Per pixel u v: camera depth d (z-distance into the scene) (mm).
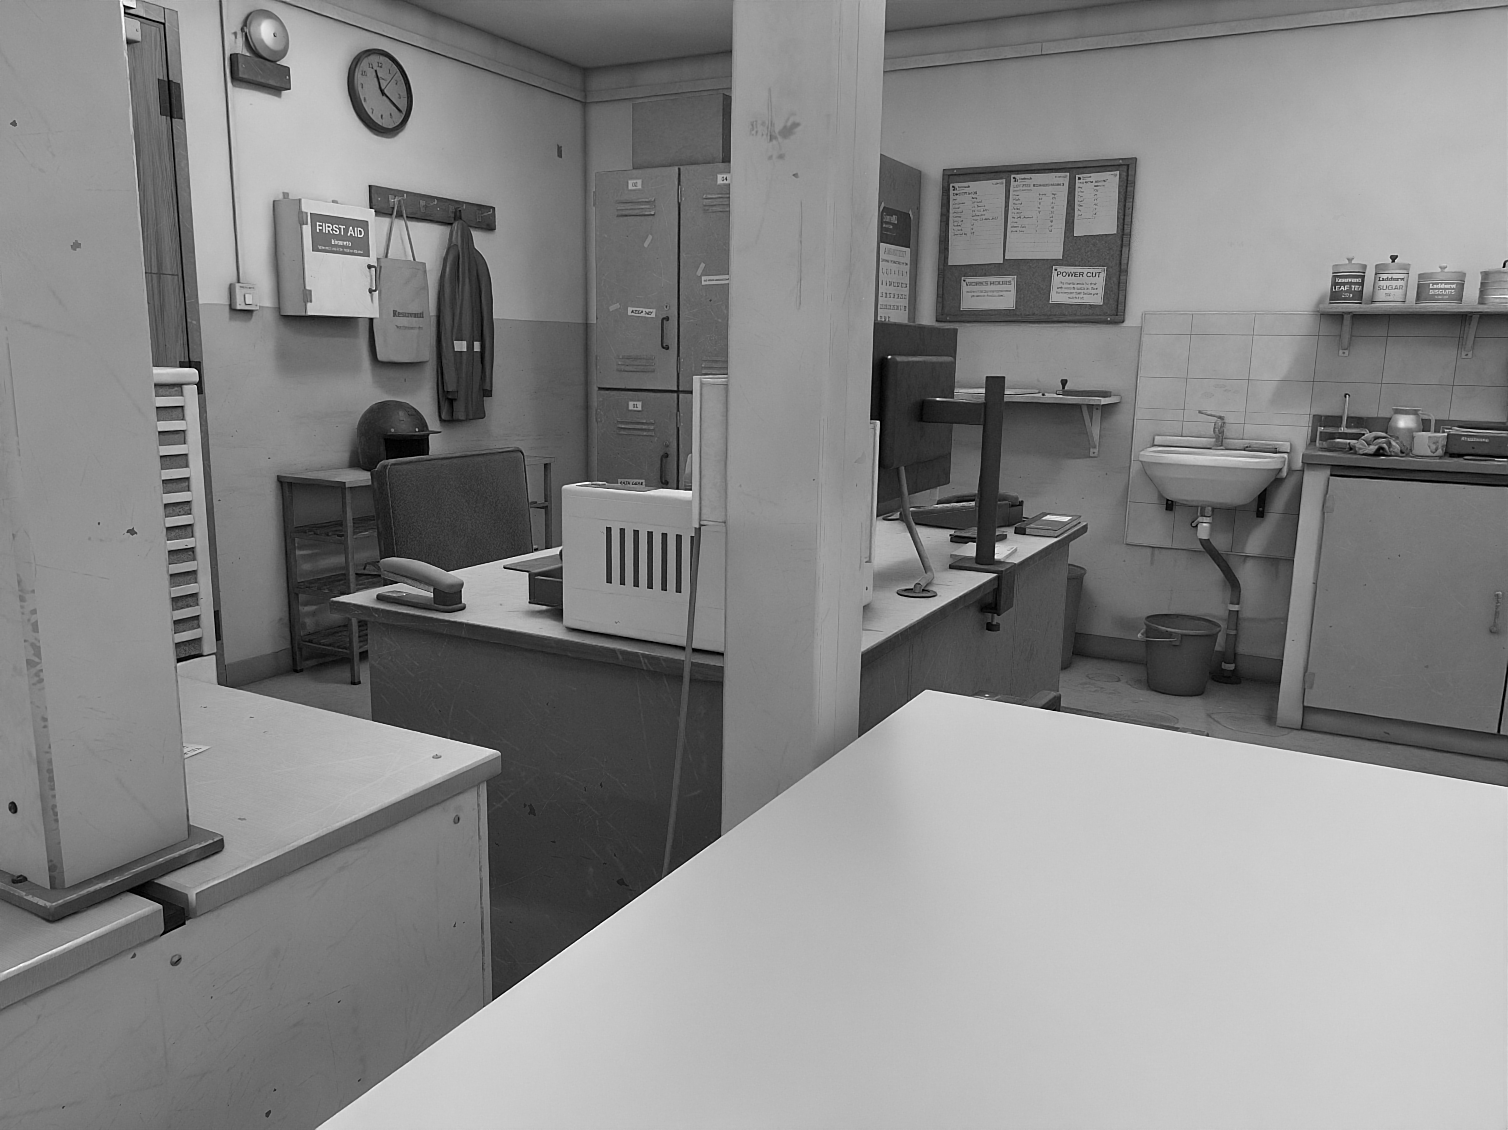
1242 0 3659
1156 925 632
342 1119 461
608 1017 535
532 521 4890
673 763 1360
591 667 1396
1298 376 3748
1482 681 3165
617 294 4437
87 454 684
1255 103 3688
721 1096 480
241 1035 782
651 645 1349
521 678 1454
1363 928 633
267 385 3634
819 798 803
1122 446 4058
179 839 768
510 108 4496
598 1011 540
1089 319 4024
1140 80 3841
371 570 3943
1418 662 3233
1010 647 2072
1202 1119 471
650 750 1373
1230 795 823
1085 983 572
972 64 4098
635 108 4367
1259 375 3803
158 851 753
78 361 674
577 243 4962
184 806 768
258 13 3426
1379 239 3583
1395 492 3194
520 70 4502
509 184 4538
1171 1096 486
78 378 675
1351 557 3273
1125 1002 556
